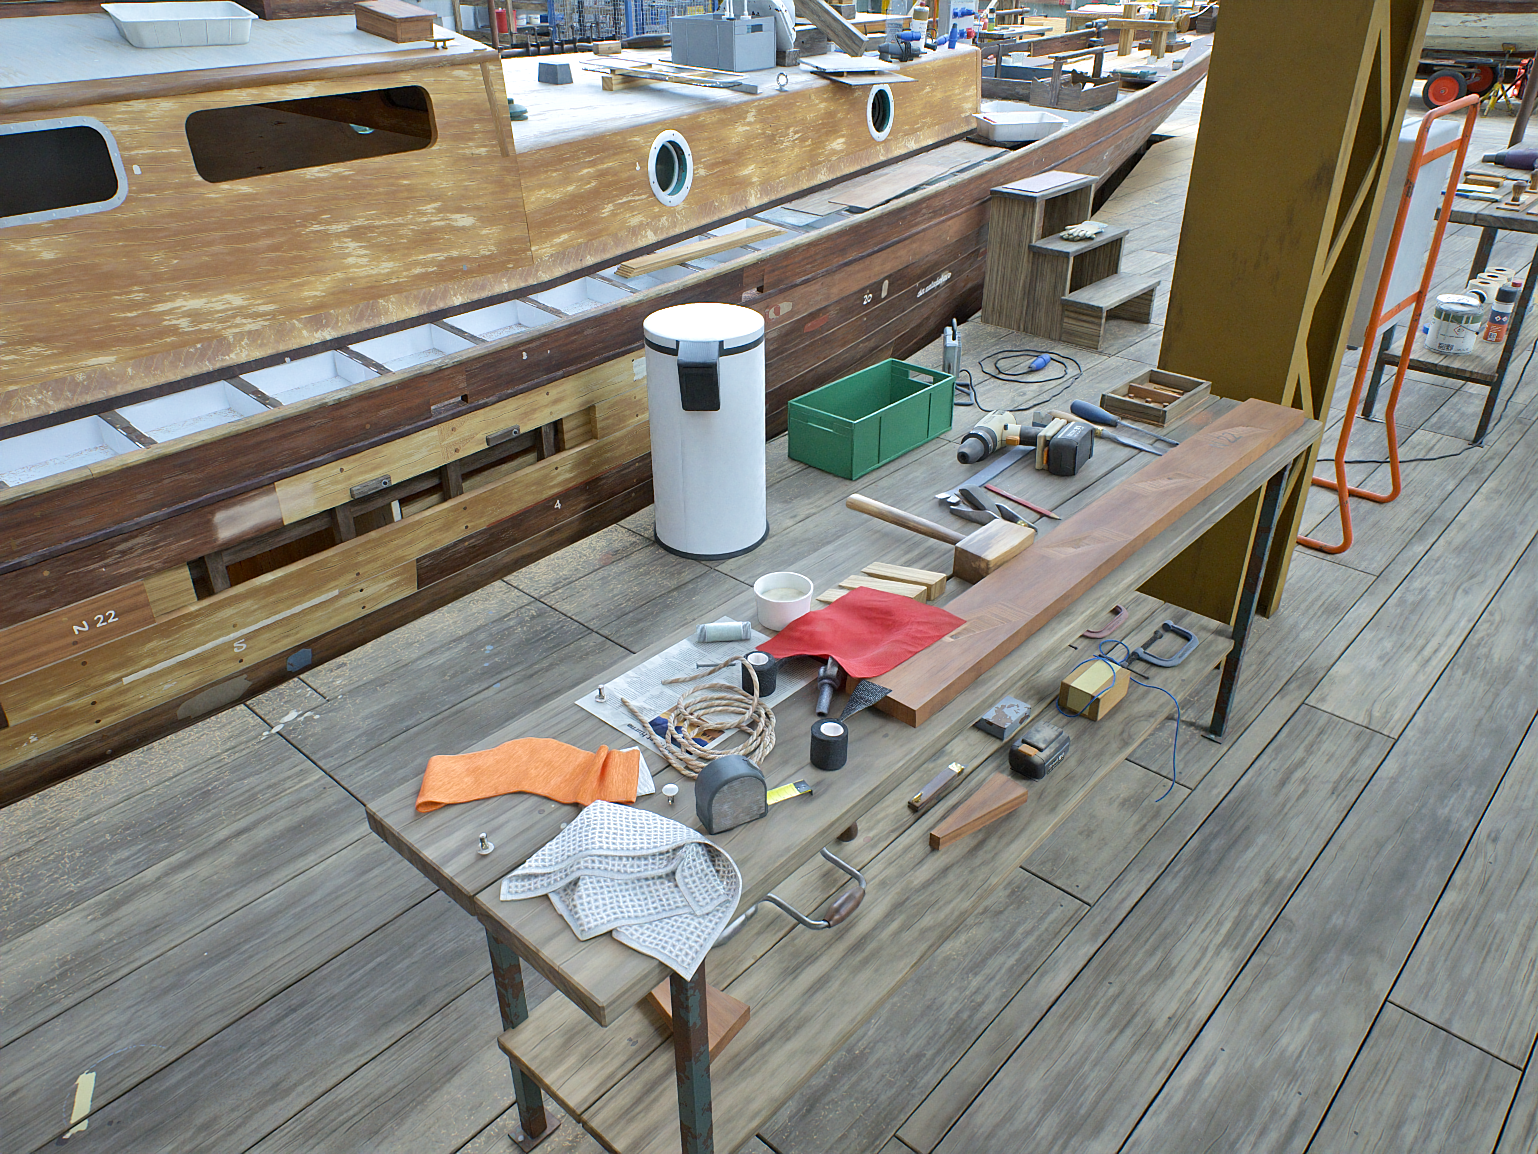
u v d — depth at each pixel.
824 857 1.948
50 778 2.684
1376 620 3.138
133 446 2.906
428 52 3.481
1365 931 2.183
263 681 3.006
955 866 1.966
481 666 2.974
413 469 3.061
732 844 1.323
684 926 1.212
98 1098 1.892
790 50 5.456
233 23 3.234
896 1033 1.991
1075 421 2.349
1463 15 10.472
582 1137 1.826
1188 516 2.031
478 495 3.263
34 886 2.308
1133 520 1.930
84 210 2.875
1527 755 2.633
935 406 4.166
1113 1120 1.845
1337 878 2.303
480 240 3.748
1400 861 2.343
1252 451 2.196
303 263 3.329
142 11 3.272
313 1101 1.889
